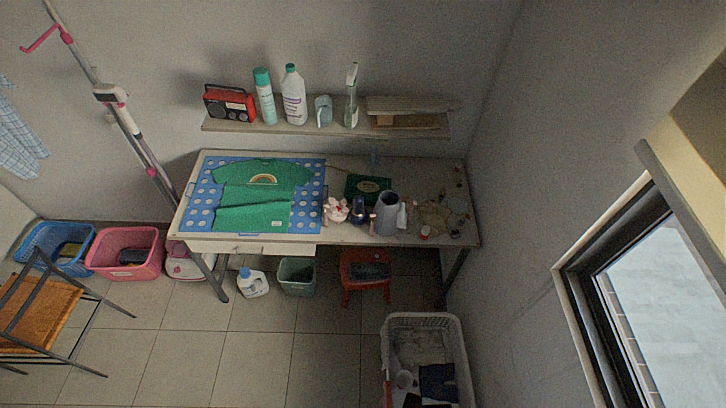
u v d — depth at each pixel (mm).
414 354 1816
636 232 841
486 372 1554
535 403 1137
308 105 1597
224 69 1557
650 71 729
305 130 1497
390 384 1578
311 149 1931
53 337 1674
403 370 1679
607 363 902
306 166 1870
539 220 1149
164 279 2333
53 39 1457
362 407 1939
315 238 1610
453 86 1614
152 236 2521
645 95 740
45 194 2262
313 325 2194
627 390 853
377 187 1724
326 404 1941
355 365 2066
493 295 1504
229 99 1425
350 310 2260
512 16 1368
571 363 958
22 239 2313
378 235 1633
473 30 1412
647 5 742
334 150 1936
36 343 1657
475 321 1713
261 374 2017
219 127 1487
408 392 1712
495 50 1477
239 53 1498
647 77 736
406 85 1612
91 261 2179
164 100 1689
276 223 1639
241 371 2022
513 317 1311
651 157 661
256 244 1649
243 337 2134
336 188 1790
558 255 1036
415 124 1531
